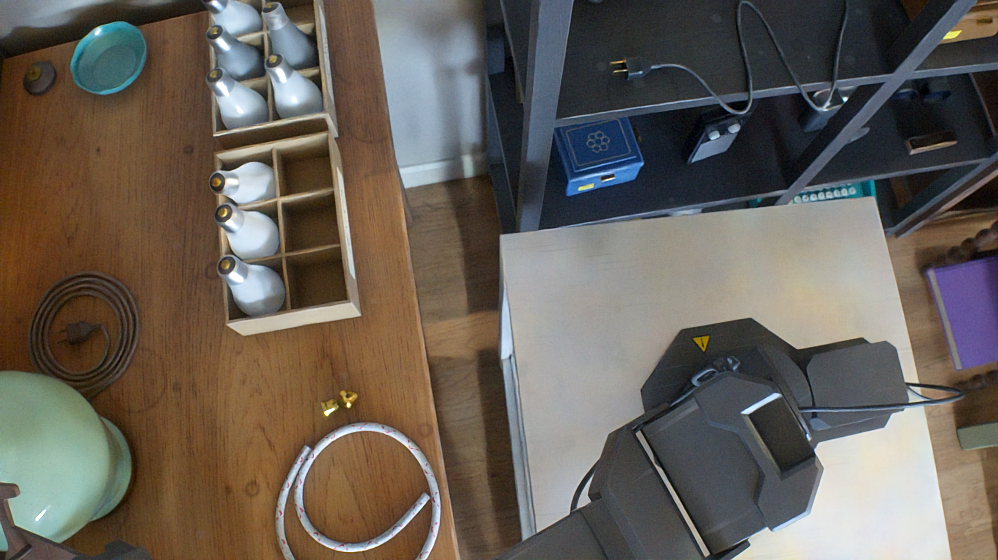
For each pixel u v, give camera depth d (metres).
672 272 0.891
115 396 0.846
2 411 0.623
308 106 0.888
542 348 0.868
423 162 1.687
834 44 0.873
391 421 0.836
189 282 0.883
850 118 0.983
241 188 0.828
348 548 0.790
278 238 0.863
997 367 1.633
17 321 0.872
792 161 1.241
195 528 0.804
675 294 0.883
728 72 0.862
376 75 0.955
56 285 0.880
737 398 0.433
